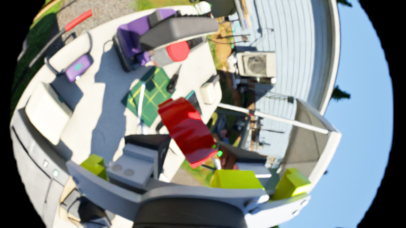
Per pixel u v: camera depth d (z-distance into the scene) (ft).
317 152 6.123
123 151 0.203
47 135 0.212
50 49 0.717
